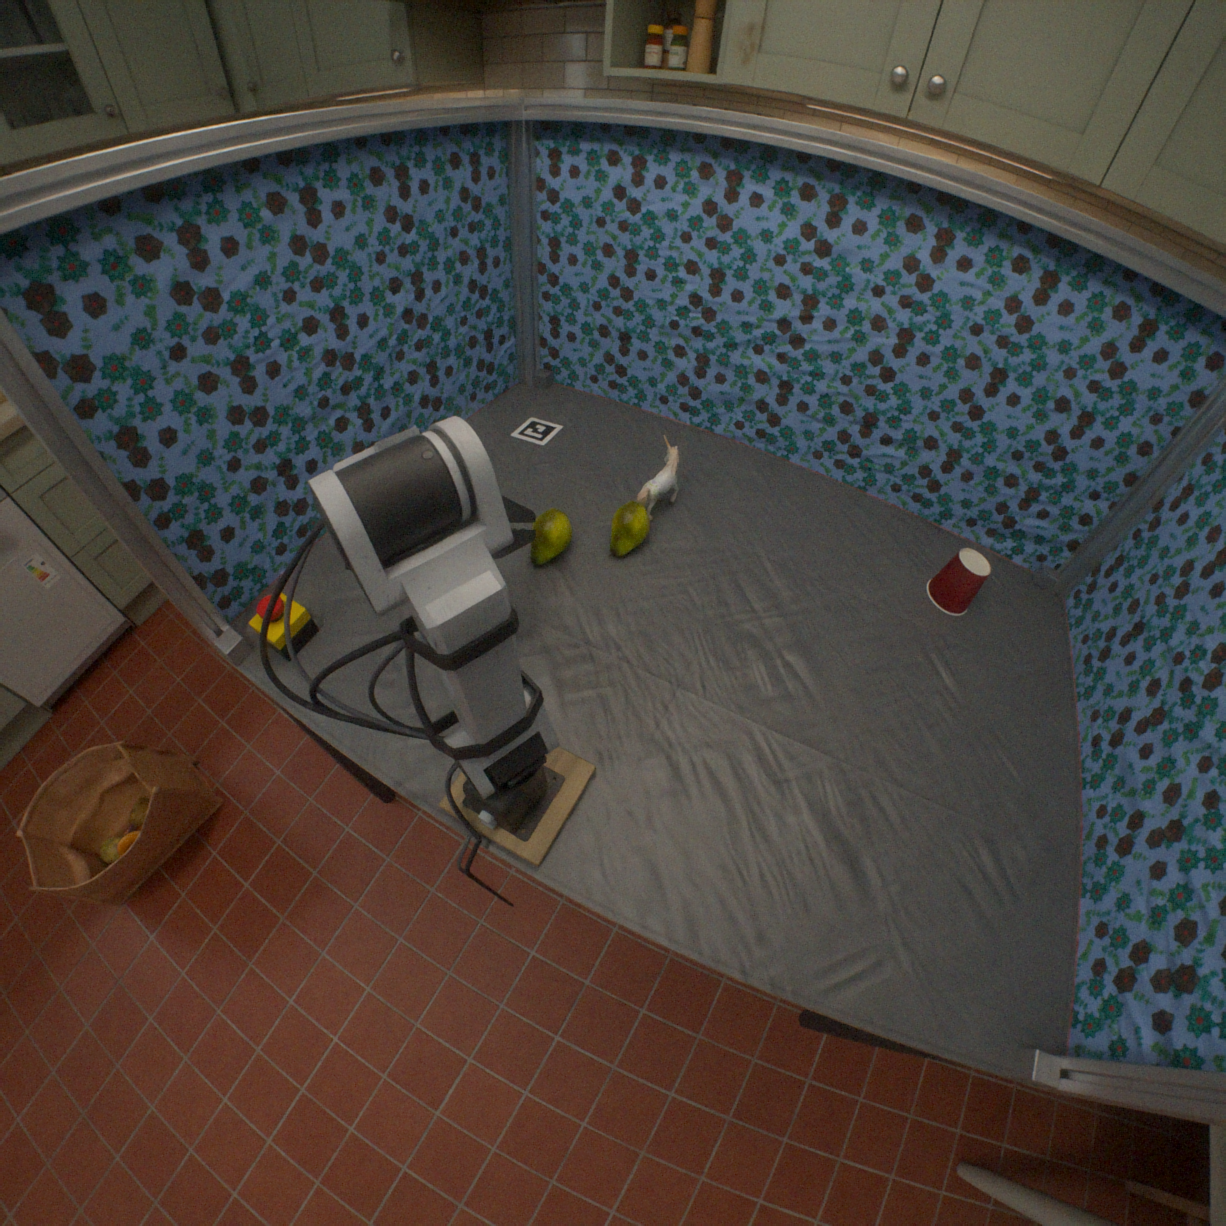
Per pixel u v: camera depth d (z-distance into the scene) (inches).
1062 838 22.53
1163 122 18.88
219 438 21.89
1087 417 25.66
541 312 40.24
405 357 31.56
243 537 25.90
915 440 33.68
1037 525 32.70
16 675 43.11
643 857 21.82
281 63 39.87
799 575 32.83
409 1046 36.91
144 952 37.09
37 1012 30.86
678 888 21.06
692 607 30.55
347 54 37.49
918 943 19.57
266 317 21.10
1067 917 19.88
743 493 37.47
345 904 44.04
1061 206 18.00
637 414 43.08
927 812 23.53
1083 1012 16.33
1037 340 24.43
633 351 39.52
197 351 18.66
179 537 21.91
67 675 49.87
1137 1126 30.95
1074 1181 28.80
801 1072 37.50
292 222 19.49
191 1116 29.34
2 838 39.95
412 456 9.78
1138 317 20.17
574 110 25.47
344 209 21.57
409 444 9.96
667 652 28.52
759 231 28.24
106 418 16.07
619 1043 38.96
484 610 11.08
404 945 42.51
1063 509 30.69
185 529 22.08
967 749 25.81
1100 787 22.66
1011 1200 24.34
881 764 25.12
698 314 34.70
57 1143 24.84
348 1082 34.07
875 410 33.68
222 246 17.14
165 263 15.31
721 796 23.77
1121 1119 31.66
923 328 27.83
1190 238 27.68
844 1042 39.10
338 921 42.93
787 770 24.73
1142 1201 26.59
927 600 32.50
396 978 40.52
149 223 13.89
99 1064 29.83
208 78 39.78
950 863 21.88
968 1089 35.48
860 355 31.34
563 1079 36.64
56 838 35.53
